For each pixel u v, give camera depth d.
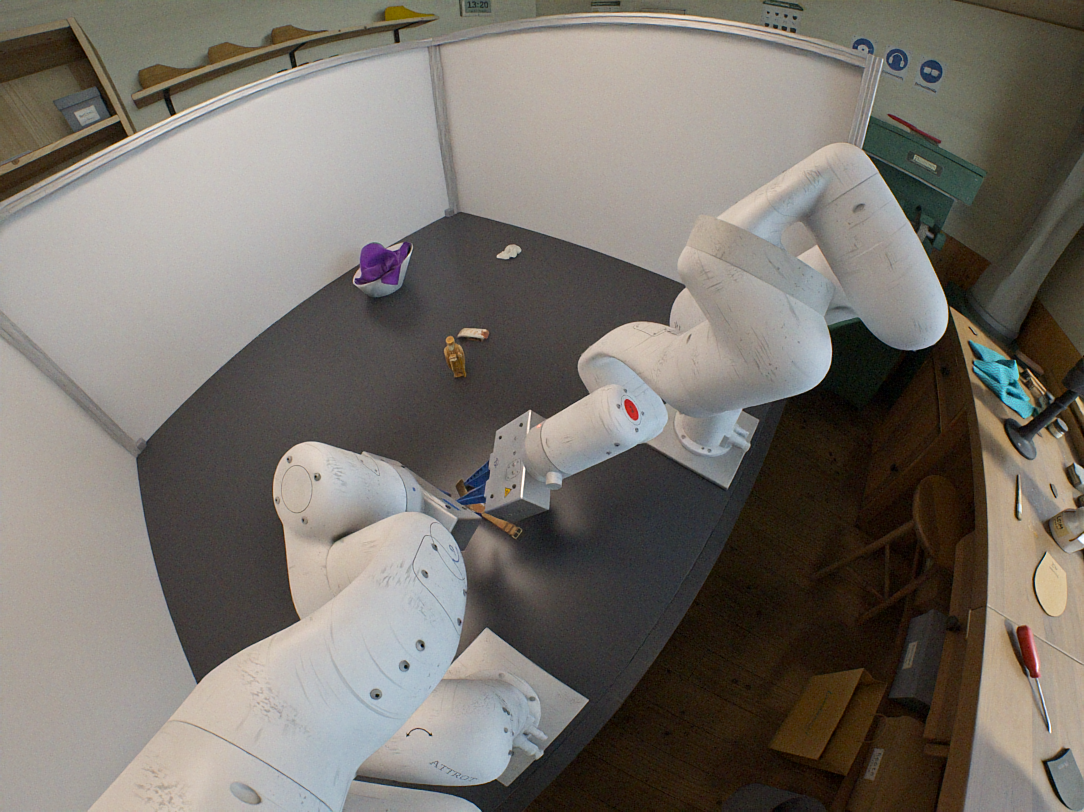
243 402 0.805
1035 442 0.533
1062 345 0.645
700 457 0.677
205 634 0.425
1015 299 0.797
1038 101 0.494
